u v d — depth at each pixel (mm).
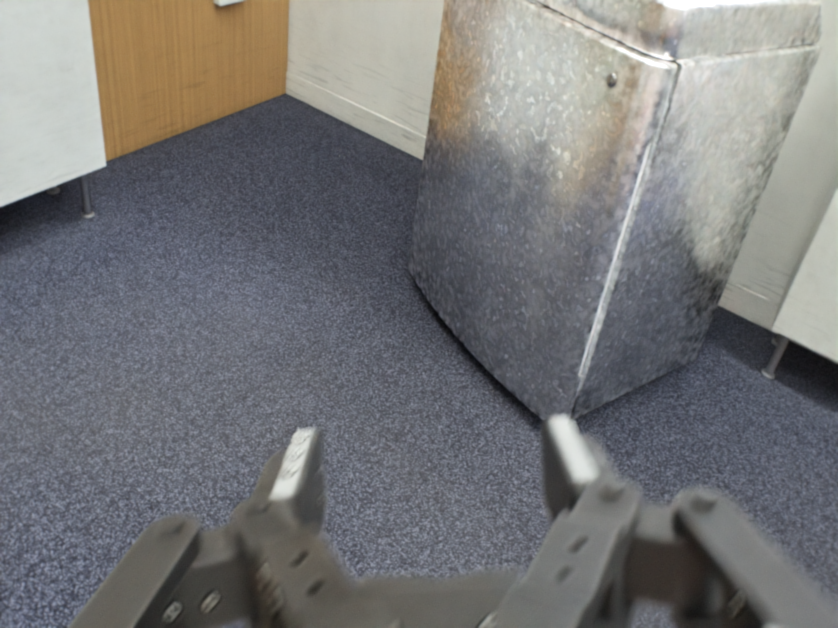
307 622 107
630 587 151
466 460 1769
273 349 1967
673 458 1887
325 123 3126
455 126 1892
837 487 1900
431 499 1661
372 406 1860
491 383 2001
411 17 2786
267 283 2189
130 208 2385
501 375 1935
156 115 2710
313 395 1857
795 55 1630
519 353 1857
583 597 113
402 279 2317
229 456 1665
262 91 3167
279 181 2677
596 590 115
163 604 132
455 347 2096
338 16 2985
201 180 2594
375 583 132
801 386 2214
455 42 1835
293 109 3185
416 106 2927
